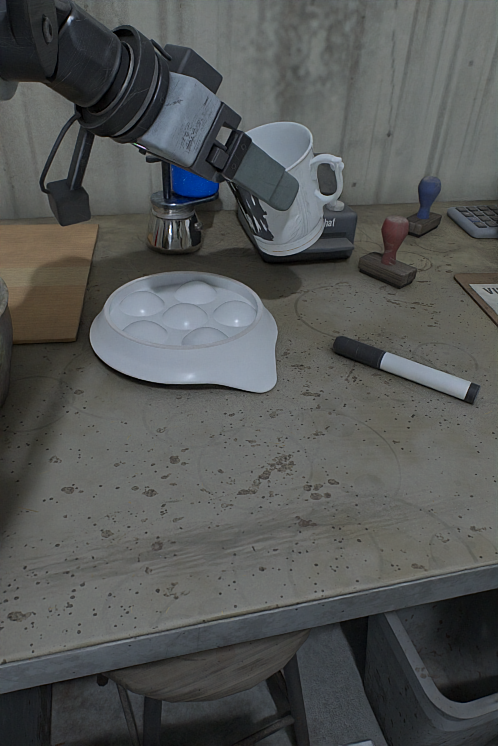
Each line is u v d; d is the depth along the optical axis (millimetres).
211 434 433
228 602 318
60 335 531
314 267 693
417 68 798
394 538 360
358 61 773
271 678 1010
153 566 335
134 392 472
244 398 472
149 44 348
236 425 443
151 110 357
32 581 323
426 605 951
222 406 462
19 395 462
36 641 295
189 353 463
